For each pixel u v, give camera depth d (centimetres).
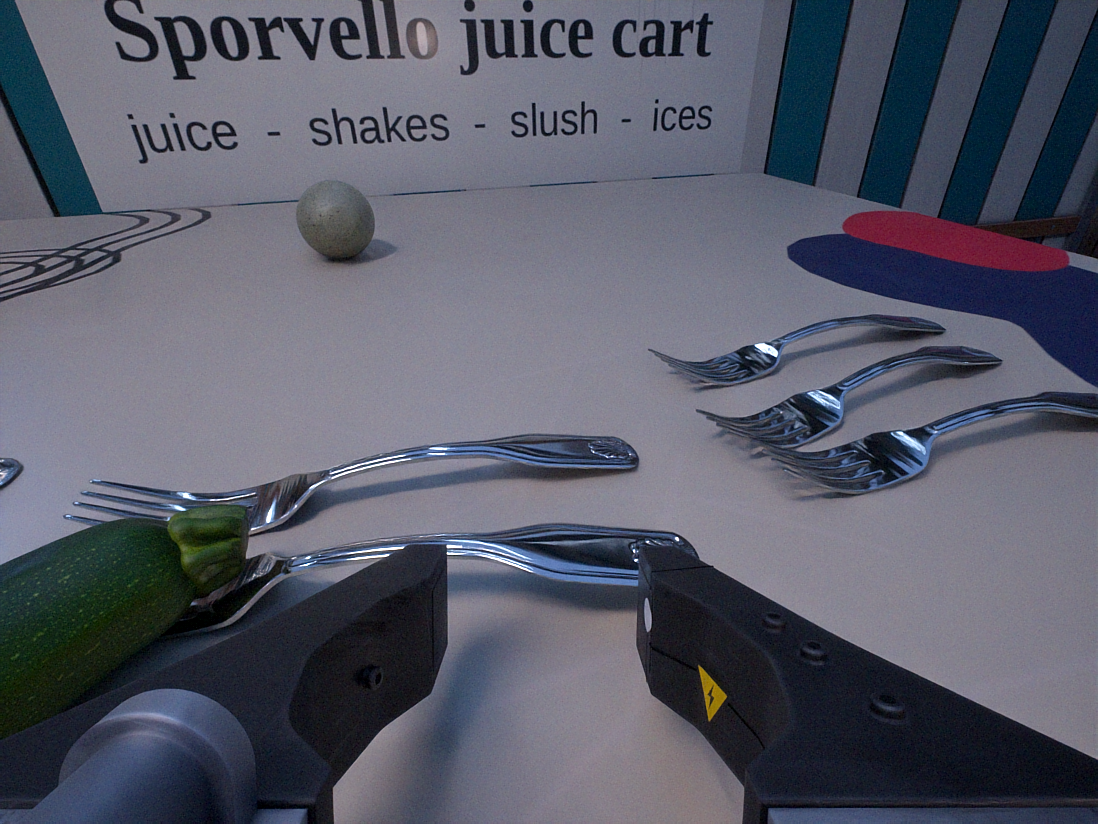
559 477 21.5
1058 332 32.5
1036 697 13.8
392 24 69.6
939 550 18.1
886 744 6.8
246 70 67.8
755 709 9.1
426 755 12.8
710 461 22.3
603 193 70.1
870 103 92.7
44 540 18.9
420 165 78.3
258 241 52.1
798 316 35.0
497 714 13.6
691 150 88.1
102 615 13.0
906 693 7.8
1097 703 13.7
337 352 31.3
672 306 36.7
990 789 6.1
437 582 12.2
